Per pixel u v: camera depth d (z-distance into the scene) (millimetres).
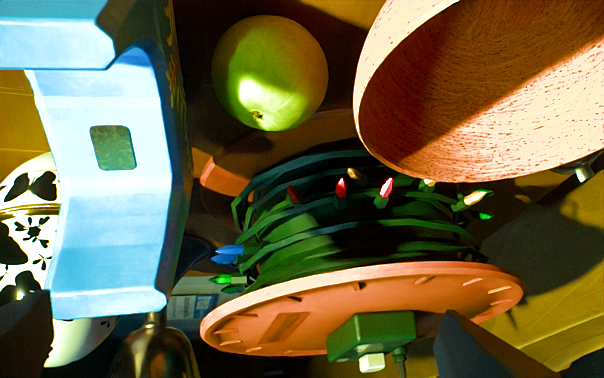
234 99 187
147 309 155
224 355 3083
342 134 275
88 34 107
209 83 233
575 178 467
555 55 222
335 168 276
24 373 76
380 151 203
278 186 281
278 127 198
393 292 254
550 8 208
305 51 187
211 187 307
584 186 451
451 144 233
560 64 223
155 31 146
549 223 489
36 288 224
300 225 277
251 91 183
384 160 206
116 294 149
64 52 108
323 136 274
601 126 221
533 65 226
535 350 732
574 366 6958
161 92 161
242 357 3114
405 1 146
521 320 541
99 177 172
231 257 289
